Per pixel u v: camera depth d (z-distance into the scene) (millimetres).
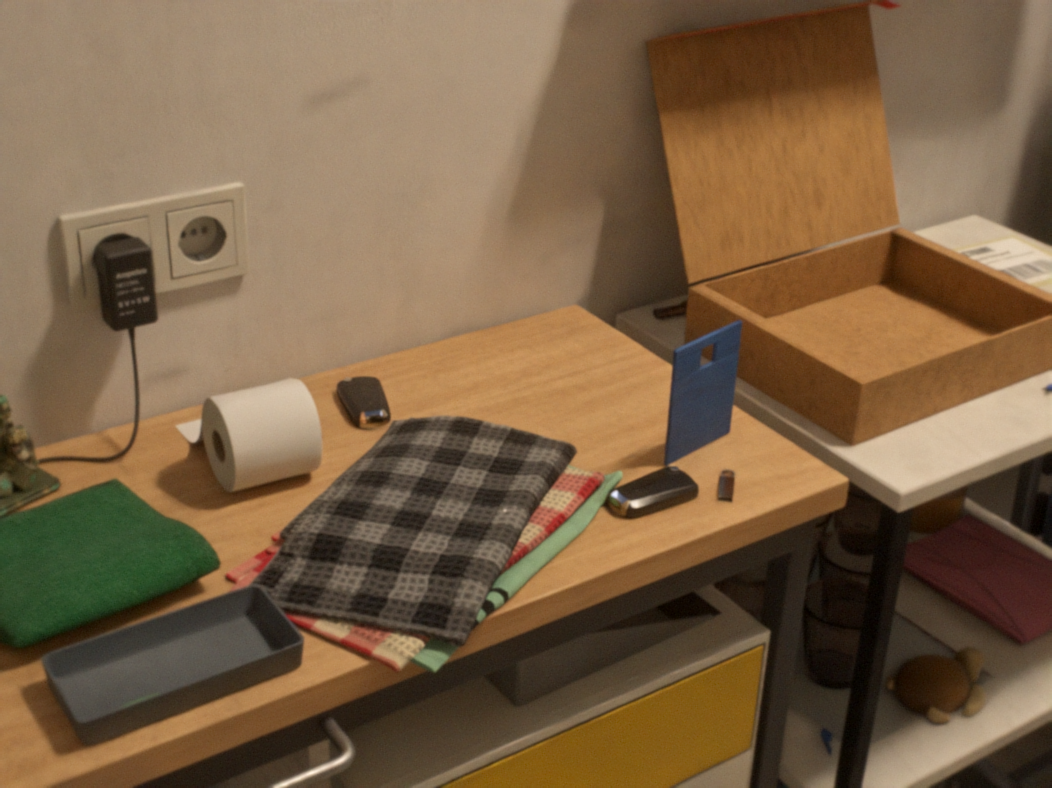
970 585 1683
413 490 1112
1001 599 1661
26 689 942
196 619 992
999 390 1375
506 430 1196
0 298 1134
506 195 1367
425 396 1291
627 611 1110
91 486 1112
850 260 1526
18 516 1072
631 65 1386
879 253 1549
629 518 1133
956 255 1493
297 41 1184
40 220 1126
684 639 1238
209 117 1169
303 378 1313
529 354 1367
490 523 1074
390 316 1350
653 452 1220
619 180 1437
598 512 1139
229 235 1212
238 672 936
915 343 1449
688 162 1399
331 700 970
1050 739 2230
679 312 1492
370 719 1004
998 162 1760
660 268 1518
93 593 982
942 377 1311
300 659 963
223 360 1270
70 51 1086
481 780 1118
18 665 962
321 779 938
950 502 1791
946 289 1522
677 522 1130
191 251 1219
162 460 1186
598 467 1197
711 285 1420
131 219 1162
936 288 1532
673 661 1213
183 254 1210
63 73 1089
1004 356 1355
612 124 1403
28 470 1119
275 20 1166
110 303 1148
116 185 1149
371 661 977
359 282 1315
